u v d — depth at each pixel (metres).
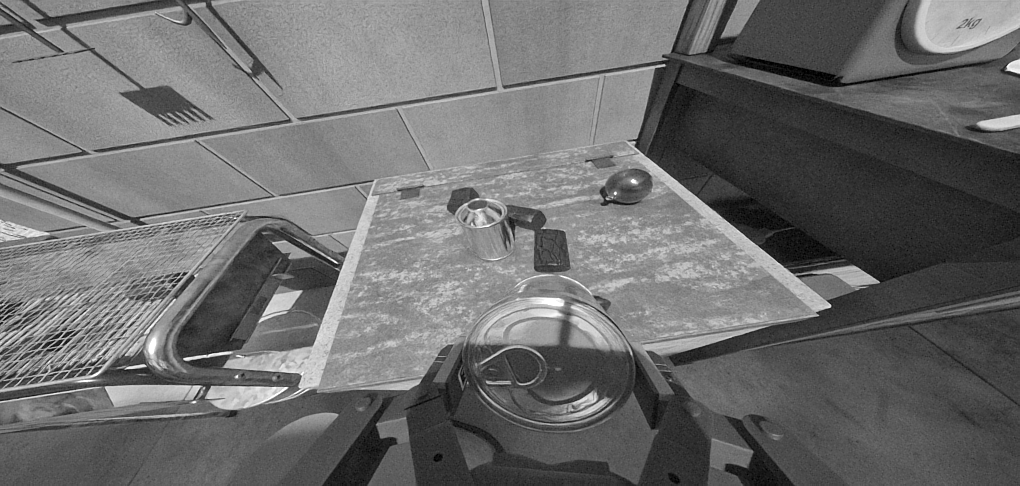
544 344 0.114
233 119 0.481
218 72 0.417
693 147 0.529
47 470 0.738
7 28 0.349
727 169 0.467
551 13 0.408
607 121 0.589
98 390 0.252
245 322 0.381
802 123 0.306
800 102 0.303
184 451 0.733
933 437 0.585
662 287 0.330
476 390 0.115
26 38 0.356
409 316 0.341
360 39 0.404
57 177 0.533
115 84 0.413
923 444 0.579
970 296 0.221
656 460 0.064
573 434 0.662
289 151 0.550
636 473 0.598
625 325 0.300
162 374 0.267
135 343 0.393
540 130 0.587
